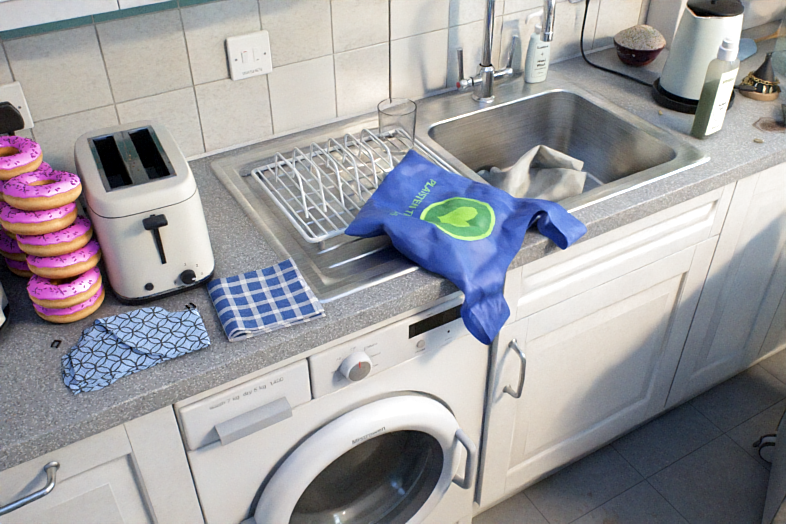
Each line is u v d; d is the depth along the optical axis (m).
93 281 1.134
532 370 1.569
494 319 1.278
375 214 1.282
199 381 1.084
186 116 1.497
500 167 1.826
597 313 1.585
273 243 1.313
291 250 1.300
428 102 1.740
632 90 1.793
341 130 1.640
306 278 1.238
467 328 1.309
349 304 1.191
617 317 1.624
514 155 1.831
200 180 1.486
